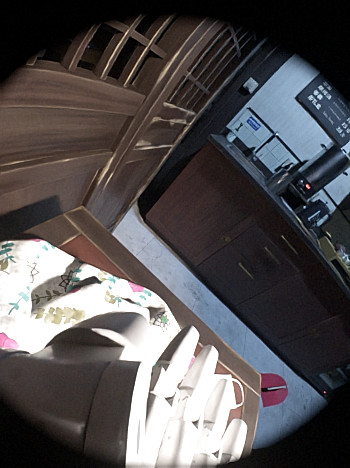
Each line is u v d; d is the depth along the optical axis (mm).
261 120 1506
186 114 773
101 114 420
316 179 1302
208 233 1531
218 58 613
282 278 1449
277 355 1844
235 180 1279
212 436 79
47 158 391
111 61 313
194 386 89
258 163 1658
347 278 1253
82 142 447
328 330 1478
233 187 1311
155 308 381
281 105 1411
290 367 1861
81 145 453
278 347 1758
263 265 1464
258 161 1651
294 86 1310
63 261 332
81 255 373
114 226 1367
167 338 350
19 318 218
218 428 85
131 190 1083
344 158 1169
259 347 1744
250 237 1409
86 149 482
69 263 337
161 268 1572
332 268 1241
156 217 1647
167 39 387
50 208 561
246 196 1304
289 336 1655
